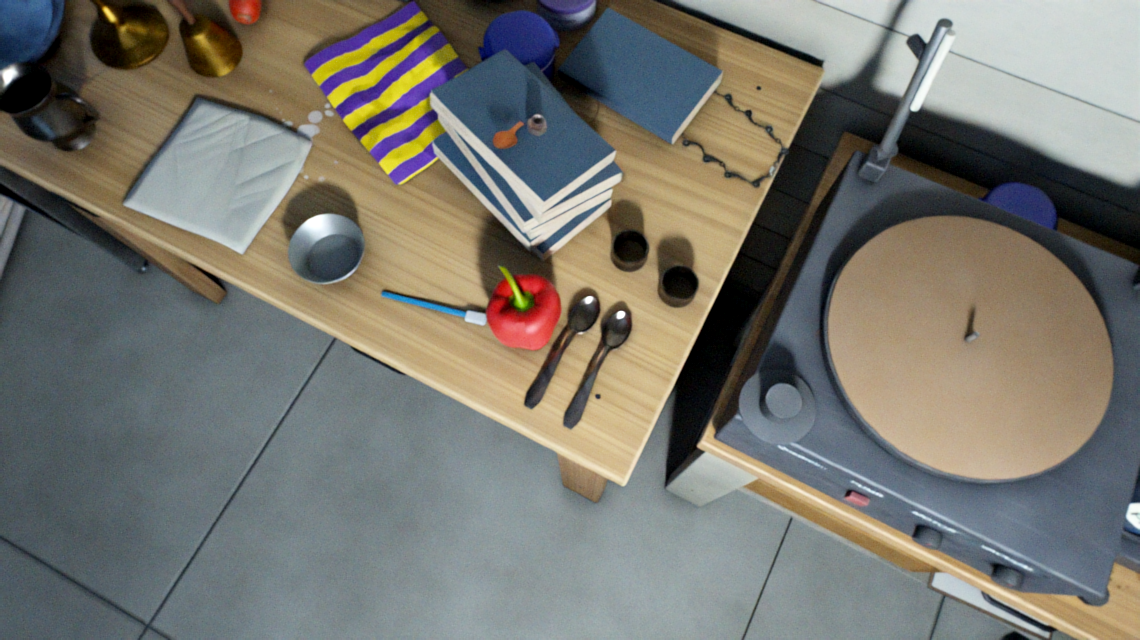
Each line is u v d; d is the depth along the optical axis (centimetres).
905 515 78.8
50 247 189.0
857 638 157.2
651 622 158.7
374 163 92.9
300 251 87.6
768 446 80.8
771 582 161.0
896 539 87.3
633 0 100.4
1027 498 74.0
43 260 187.9
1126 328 79.5
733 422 79.0
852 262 80.0
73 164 93.4
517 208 80.0
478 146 78.3
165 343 180.4
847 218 84.1
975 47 85.5
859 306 78.4
